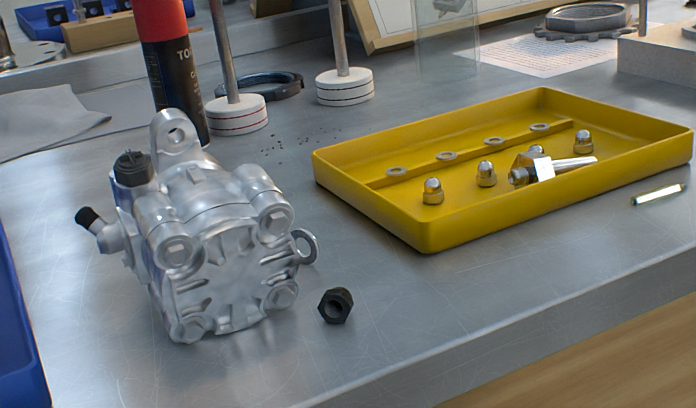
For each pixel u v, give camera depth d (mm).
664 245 474
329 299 434
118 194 435
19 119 862
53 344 455
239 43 1076
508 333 425
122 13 1293
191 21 1381
